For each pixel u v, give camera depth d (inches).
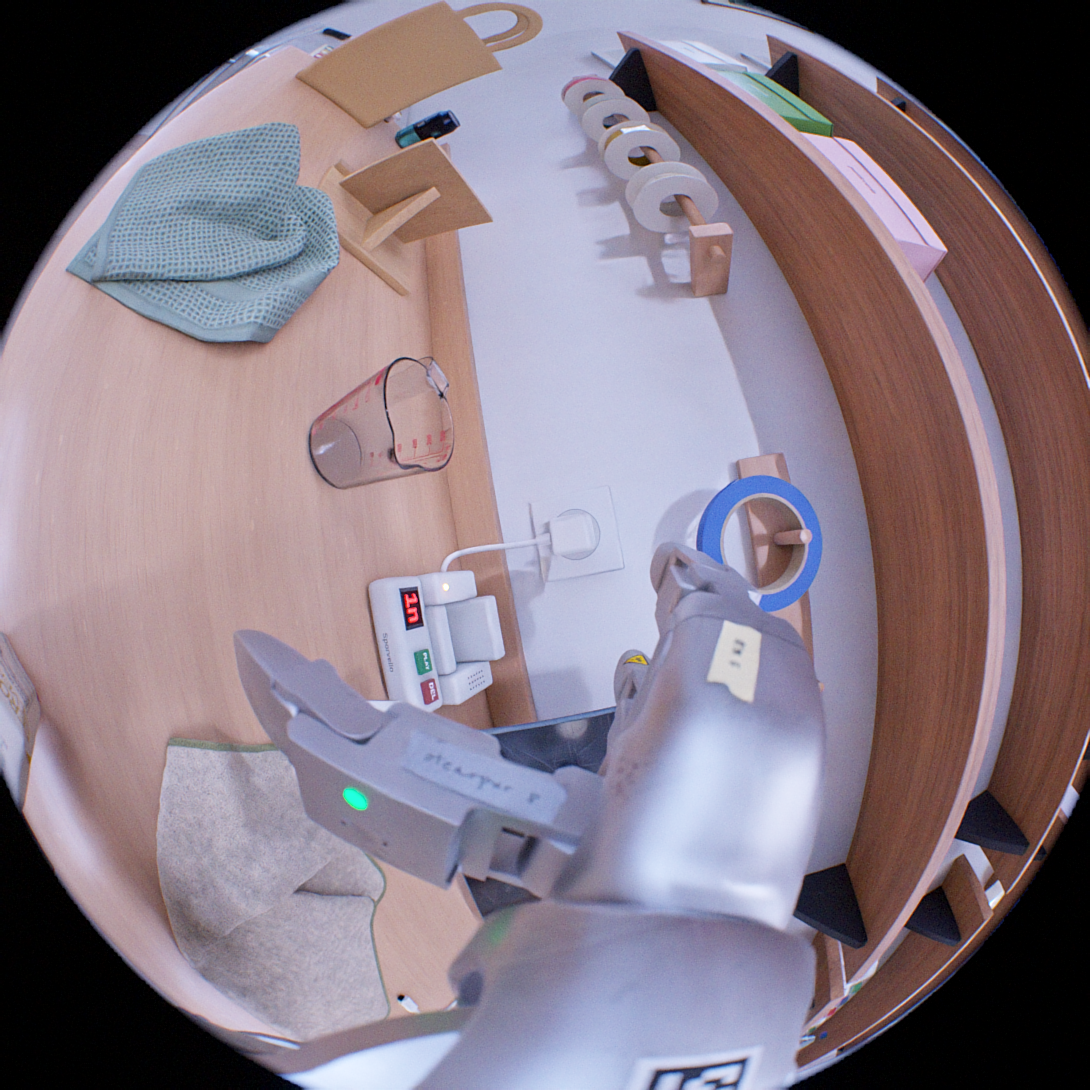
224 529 7.15
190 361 5.97
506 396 17.27
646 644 15.74
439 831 2.05
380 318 13.83
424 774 2.31
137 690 4.22
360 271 12.50
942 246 4.51
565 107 15.45
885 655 11.71
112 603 4.06
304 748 2.16
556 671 16.92
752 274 13.52
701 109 8.87
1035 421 5.80
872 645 12.65
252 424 8.09
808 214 8.06
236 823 4.90
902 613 10.27
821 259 9.11
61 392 2.36
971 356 9.45
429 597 12.65
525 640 17.30
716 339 14.36
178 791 4.11
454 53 6.53
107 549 4.06
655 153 10.87
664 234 14.61
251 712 6.88
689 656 2.69
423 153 8.81
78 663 2.92
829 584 13.35
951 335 9.85
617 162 11.85
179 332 5.44
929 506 7.85
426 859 2.17
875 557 12.28
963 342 9.54
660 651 3.17
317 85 5.54
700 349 14.60
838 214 6.39
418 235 14.28
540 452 16.86
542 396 16.76
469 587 14.50
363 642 11.07
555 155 15.98
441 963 8.57
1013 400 7.24
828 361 12.34
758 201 11.03
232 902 3.46
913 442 8.03
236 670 6.81
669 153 10.95
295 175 5.80
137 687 4.24
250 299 7.15
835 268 8.53
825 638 13.40
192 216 4.13
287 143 4.51
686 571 5.36
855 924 7.35
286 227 7.43
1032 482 7.20
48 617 2.34
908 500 9.09
